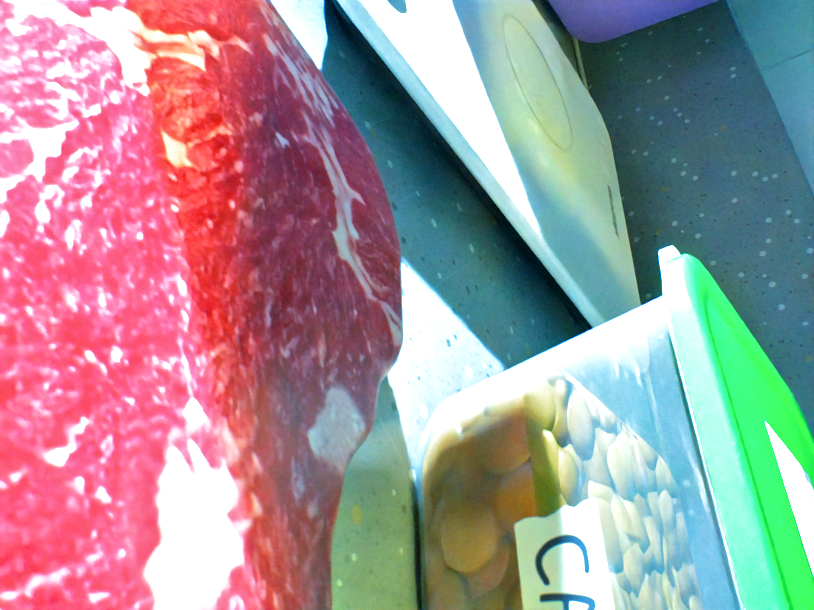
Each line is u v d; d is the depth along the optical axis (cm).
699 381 16.2
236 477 12.4
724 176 45.2
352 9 23.3
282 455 13.5
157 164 13.4
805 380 36.9
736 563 14.2
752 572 14.0
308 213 16.9
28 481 9.6
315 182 17.7
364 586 16.8
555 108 38.1
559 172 34.5
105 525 10.2
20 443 9.6
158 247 12.7
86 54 12.9
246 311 14.0
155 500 11.0
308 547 13.2
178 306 12.6
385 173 24.7
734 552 14.3
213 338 13.0
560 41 54.1
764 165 44.4
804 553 17.4
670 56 52.5
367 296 17.8
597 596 15.7
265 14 18.7
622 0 50.3
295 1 23.9
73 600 9.5
